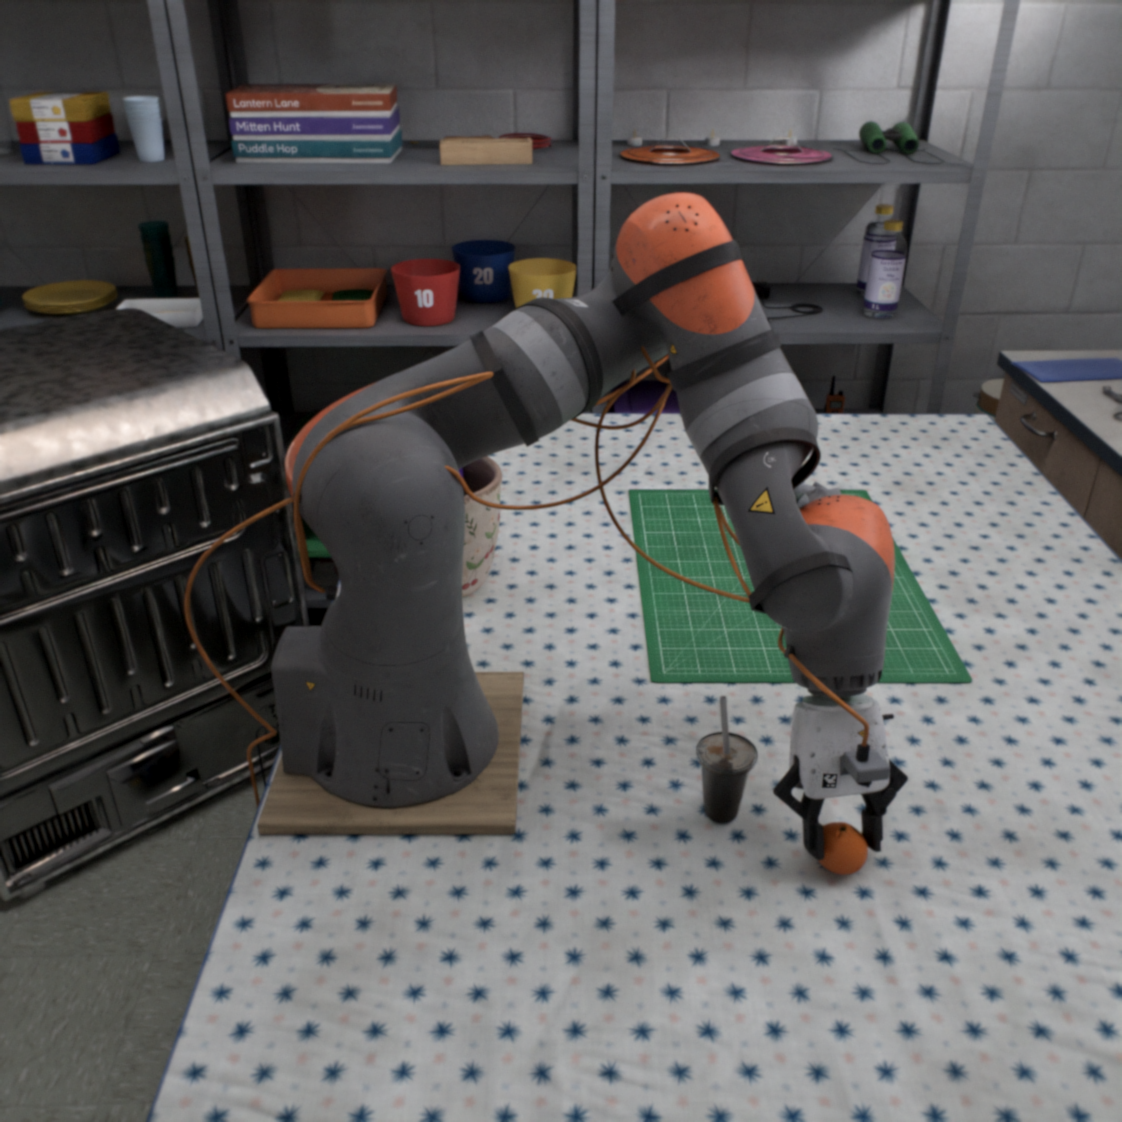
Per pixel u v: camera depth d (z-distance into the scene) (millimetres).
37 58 2635
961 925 1094
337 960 1053
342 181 2360
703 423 1133
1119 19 2657
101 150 2440
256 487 2148
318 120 2386
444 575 1107
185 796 2313
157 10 2176
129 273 2912
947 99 2741
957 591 1664
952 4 2632
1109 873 1156
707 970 1044
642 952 1063
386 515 1041
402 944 1070
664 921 1097
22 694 1967
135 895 2159
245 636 2268
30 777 2039
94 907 2131
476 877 1148
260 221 2829
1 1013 1919
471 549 1569
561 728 1368
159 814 2282
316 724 1235
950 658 1501
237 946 1067
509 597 1644
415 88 2697
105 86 2673
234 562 2179
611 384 1196
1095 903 1119
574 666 1486
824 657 1086
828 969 1046
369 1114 914
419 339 2550
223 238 2871
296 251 2894
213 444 2061
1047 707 1409
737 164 2440
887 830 1211
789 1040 977
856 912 1108
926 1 2627
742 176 2378
